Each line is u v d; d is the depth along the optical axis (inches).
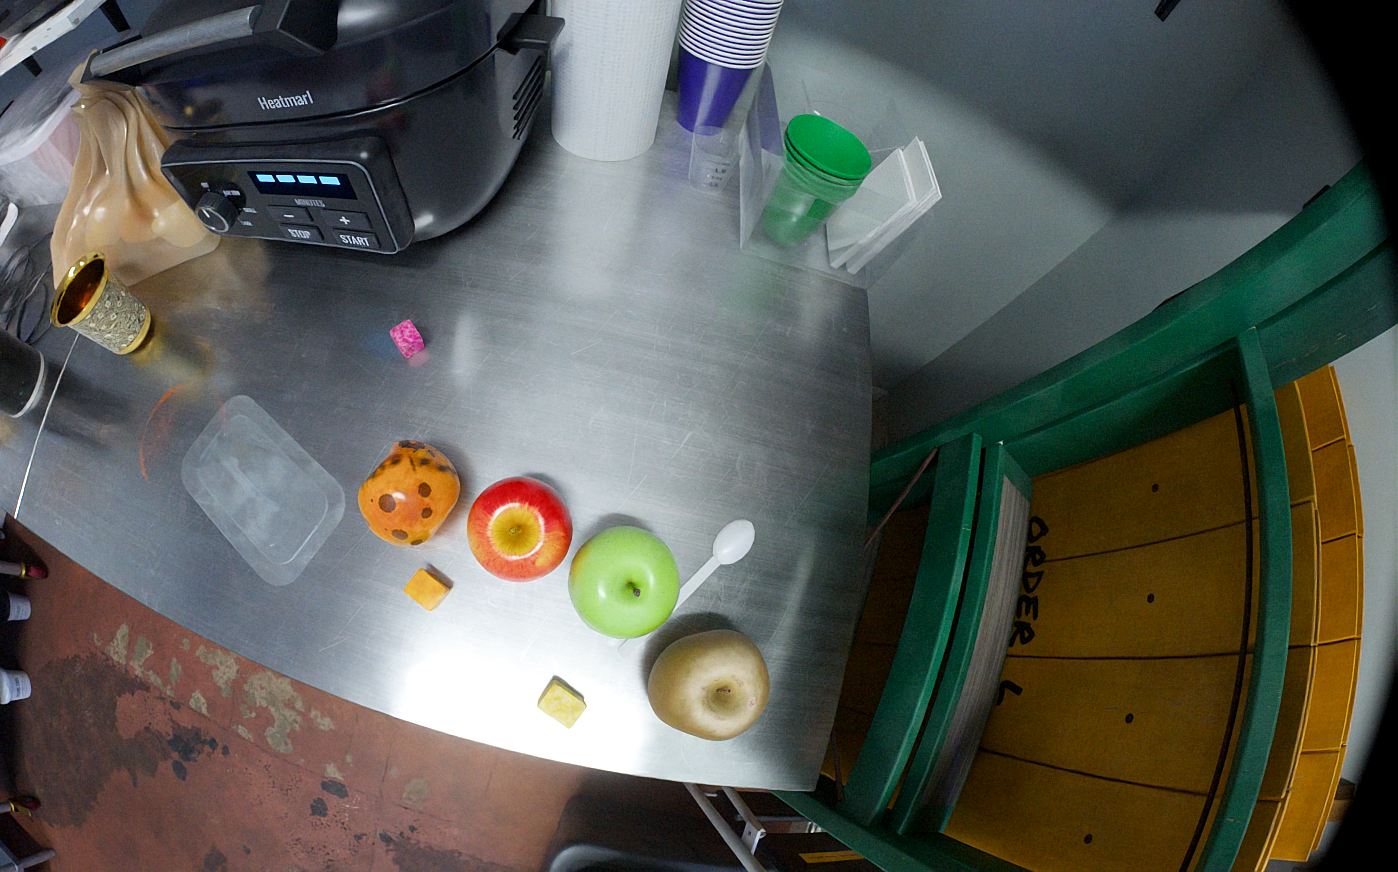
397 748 43.54
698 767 13.48
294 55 8.62
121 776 40.18
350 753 43.21
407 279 17.95
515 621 14.77
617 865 28.15
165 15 8.12
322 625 14.64
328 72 9.28
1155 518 8.06
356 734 43.80
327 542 15.36
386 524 13.02
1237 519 4.51
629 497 15.77
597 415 16.49
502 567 12.94
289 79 9.28
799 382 16.86
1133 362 7.29
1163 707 5.38
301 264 18.28
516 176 19.36
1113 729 6.92
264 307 17.76
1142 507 8.77
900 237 28.55
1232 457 5.00
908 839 10.03
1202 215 8.55
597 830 33.06
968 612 12.95
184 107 10.03
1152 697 5.96
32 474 15.88
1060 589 11.73
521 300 17.65
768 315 17.58
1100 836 5.23
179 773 41.19
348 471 15.99
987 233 24.27
